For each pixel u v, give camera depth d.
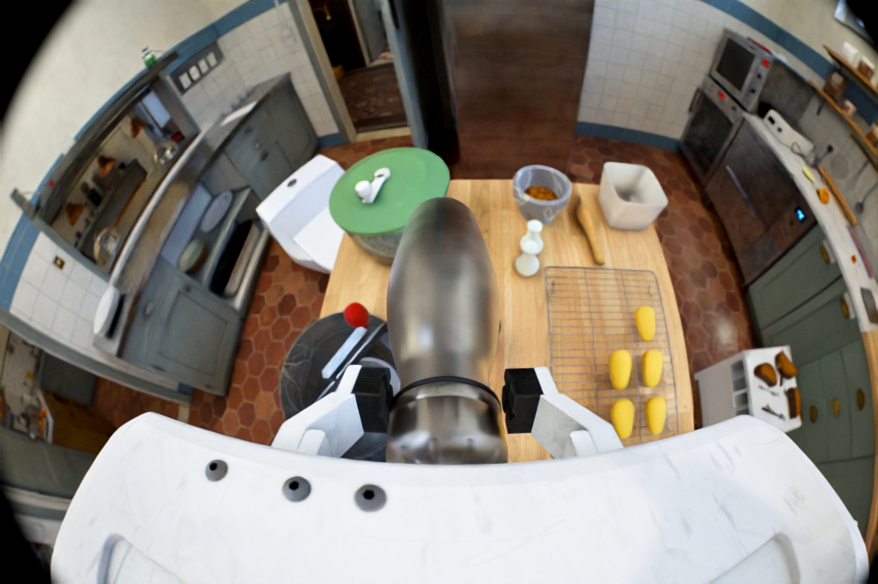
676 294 1.532
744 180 1.266
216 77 1.340
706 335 1.400
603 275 0.637
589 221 0.663
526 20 0.937
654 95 1.671
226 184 1.577
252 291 1.818
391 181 0.565
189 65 1.035
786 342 1.000
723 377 1.062
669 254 1.652
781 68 0.626
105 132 0.665
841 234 0.609
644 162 2.042
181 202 1.052
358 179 0.583
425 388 0.099
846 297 0.548
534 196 0.684
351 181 0.585
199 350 1.275
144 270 0.869
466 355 0.118
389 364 0.500
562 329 0.595
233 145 1.369
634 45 1.337
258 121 1.536
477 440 0.084
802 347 0.864
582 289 0.628
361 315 0.332
